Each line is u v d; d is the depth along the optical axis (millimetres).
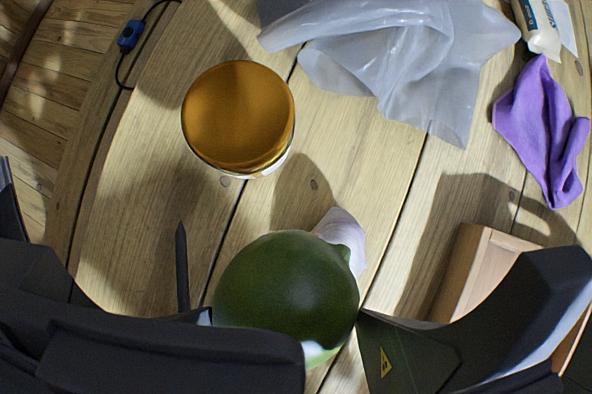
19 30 858
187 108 184
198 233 282
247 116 186
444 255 294
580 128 272
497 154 296
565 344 279
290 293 116
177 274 231
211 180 282
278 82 186
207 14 280
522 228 299
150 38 568
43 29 970
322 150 287
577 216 305
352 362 290
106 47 995
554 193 270
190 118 184
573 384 818
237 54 282
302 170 286
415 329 82
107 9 991
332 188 287
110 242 277
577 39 307
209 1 279
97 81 563
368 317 124
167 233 280
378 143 289
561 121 277
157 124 279
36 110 979
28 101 975
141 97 277
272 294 116
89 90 562
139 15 565
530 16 258
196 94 184
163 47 278
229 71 185
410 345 82
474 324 54
